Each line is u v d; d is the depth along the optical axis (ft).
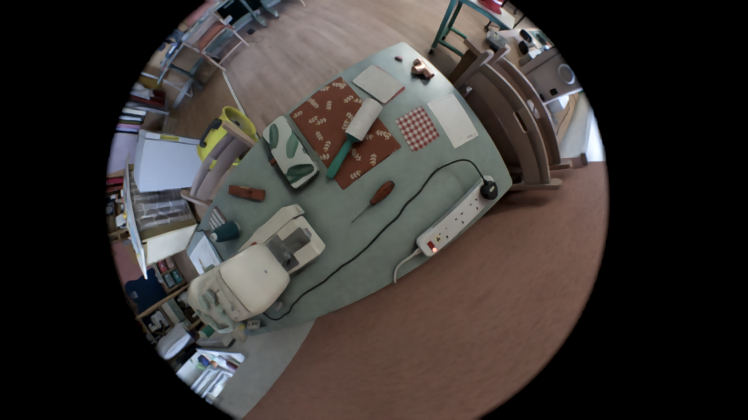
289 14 3.175
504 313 0.596
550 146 0.858
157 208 2.717
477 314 0.764
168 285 4.123
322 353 1.270
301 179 1.304
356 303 1.957
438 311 1.057
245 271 0.616
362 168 1.345
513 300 0.614
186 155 2.816
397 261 1.424
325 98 1.295
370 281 1.472
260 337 2.245
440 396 0.356
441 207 1.330
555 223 0.669
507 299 0.662
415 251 1.337
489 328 0.593
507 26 0.808
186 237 4.098
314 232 1.319
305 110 1.324
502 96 0.918
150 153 1.569
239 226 1.538
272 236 1.194
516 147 1.137
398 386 0.575
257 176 1.450
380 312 1.516
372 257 1.439
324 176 1.390
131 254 2.500
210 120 3.975
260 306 0.584
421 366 0.658
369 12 3.016
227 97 3.816
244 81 3.699
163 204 3.009
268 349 1.711
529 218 1.003
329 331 1.636
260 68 3.603
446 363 0.573
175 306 3.683
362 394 0.604
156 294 3.172
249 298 0.569
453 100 1.190
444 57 3.102
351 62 3.405
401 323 1.192
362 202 1.388
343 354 1.143
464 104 1.184
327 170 1.322
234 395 0.590
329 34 3.289
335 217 1.424
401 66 1.195
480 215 1.300
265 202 1.473
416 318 1.142
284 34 3.359
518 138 1.054
